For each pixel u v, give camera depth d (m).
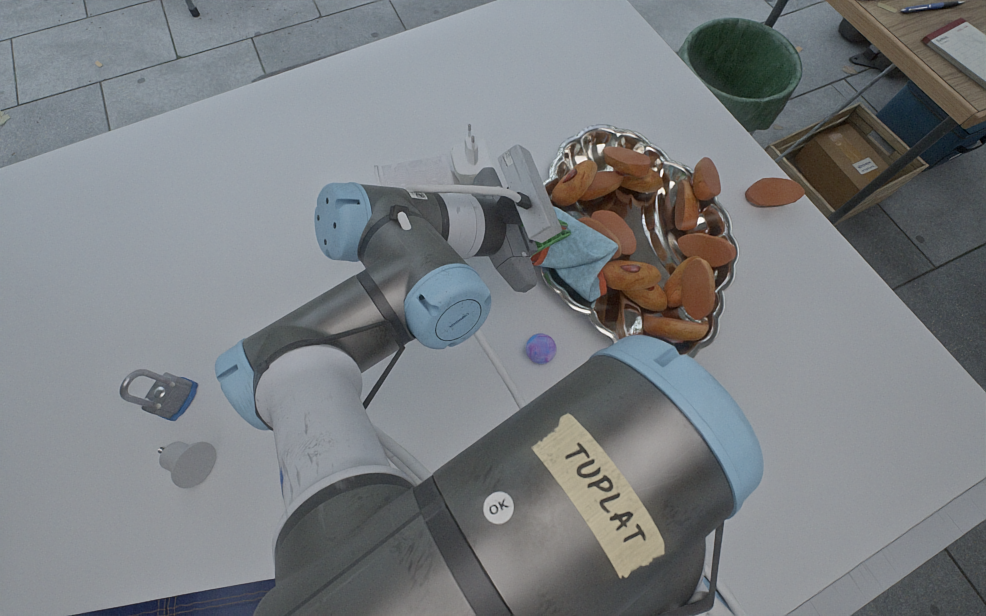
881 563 0.493
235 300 0.599
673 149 0.697
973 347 1.463
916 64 0.906
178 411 0.535
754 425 0.544
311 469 0.204
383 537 0.150
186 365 0.566
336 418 0.233
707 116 0.722
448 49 0.773
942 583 1.216
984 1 0.971
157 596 0.475
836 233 0.644
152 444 0.531
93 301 0.597
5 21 1.986
